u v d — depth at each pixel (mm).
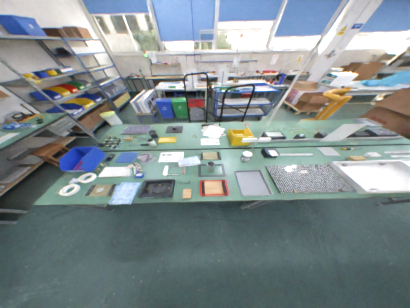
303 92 3288
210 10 3075
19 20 1696
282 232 1285
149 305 941
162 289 1002
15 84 1728
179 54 3890
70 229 1343
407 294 958
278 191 867
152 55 3853
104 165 1087
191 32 3420
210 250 1185
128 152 1206
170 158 1137
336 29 3329
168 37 3502
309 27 3378
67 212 1482
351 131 1148
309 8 3078
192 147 1253
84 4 2954
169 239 1258
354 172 975
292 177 931
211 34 3464
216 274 1061
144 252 1182
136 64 4108
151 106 3147
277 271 1068
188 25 3299
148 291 995
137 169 1001
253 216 1409
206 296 970
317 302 937
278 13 3206
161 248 1203
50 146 1803
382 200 1520
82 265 1121
